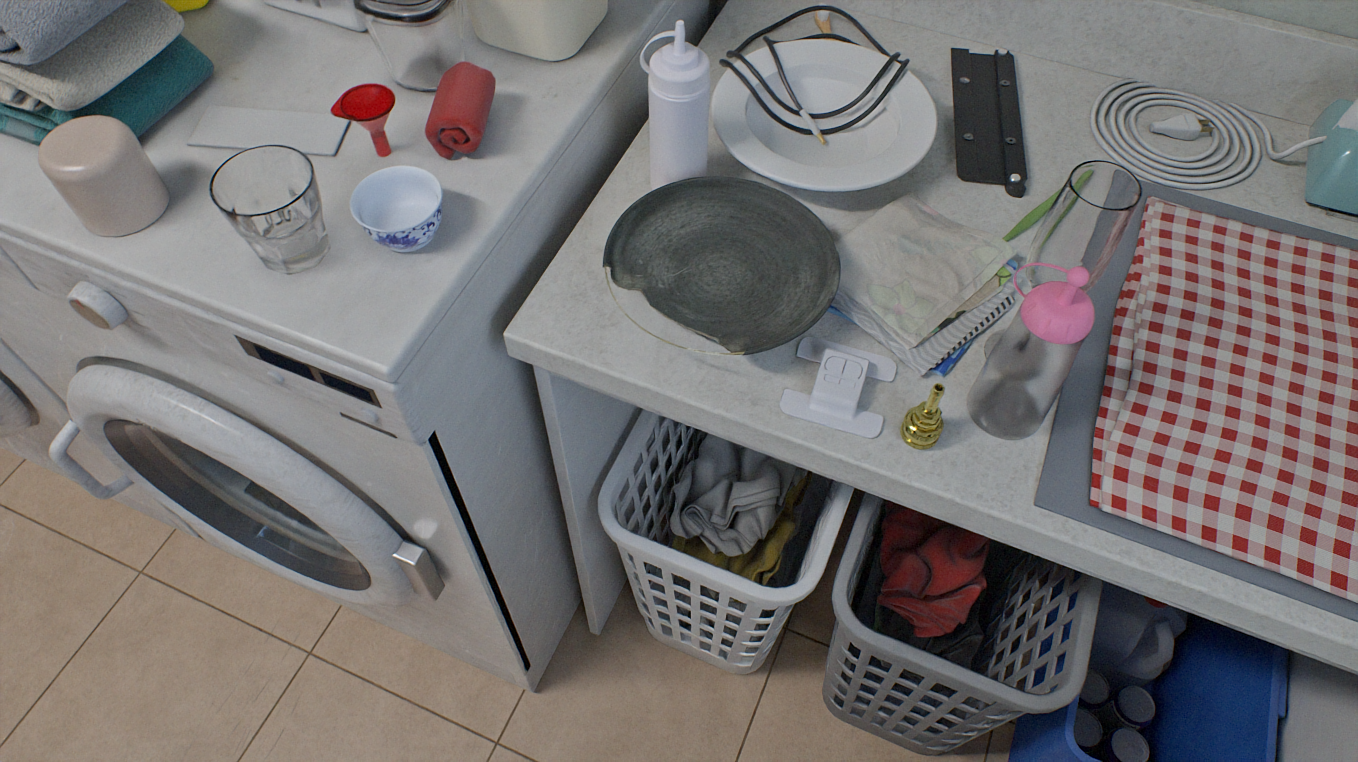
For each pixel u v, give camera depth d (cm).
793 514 164.7
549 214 96.0
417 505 101.6
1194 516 75.3
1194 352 84.6
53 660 160.7
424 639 158.3
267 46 100.9
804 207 89.7
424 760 151.6
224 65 99.0
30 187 88.5
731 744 153.2
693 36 119.5
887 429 81.2
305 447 101.9
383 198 85.3
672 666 160.5
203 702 156.8
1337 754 109.7
